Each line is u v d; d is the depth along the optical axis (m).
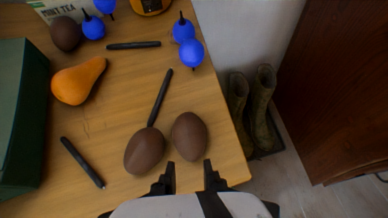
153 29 0.517
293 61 1.037
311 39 0.869
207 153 0.378
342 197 1.113
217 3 0.759
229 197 0.138
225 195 0.141
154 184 0.178
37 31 0.540
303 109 1.051
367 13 0.625
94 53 0.497
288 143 1.251
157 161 0.349
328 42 0.781
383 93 0.633
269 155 1.229
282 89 1.214
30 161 0.356
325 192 1.127
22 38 0.422
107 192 0.361
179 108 0.420
